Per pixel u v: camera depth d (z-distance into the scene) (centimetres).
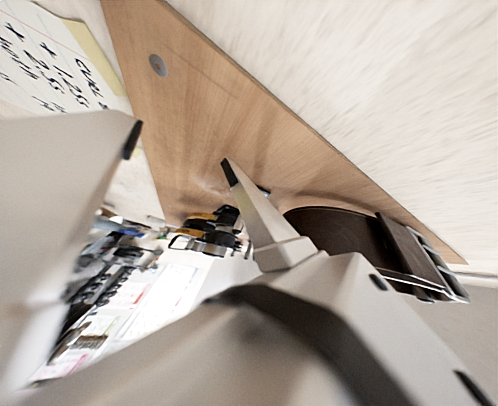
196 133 12.4
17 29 9.1
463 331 51.3
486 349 46.5
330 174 13.5
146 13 6.4
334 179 14.0
